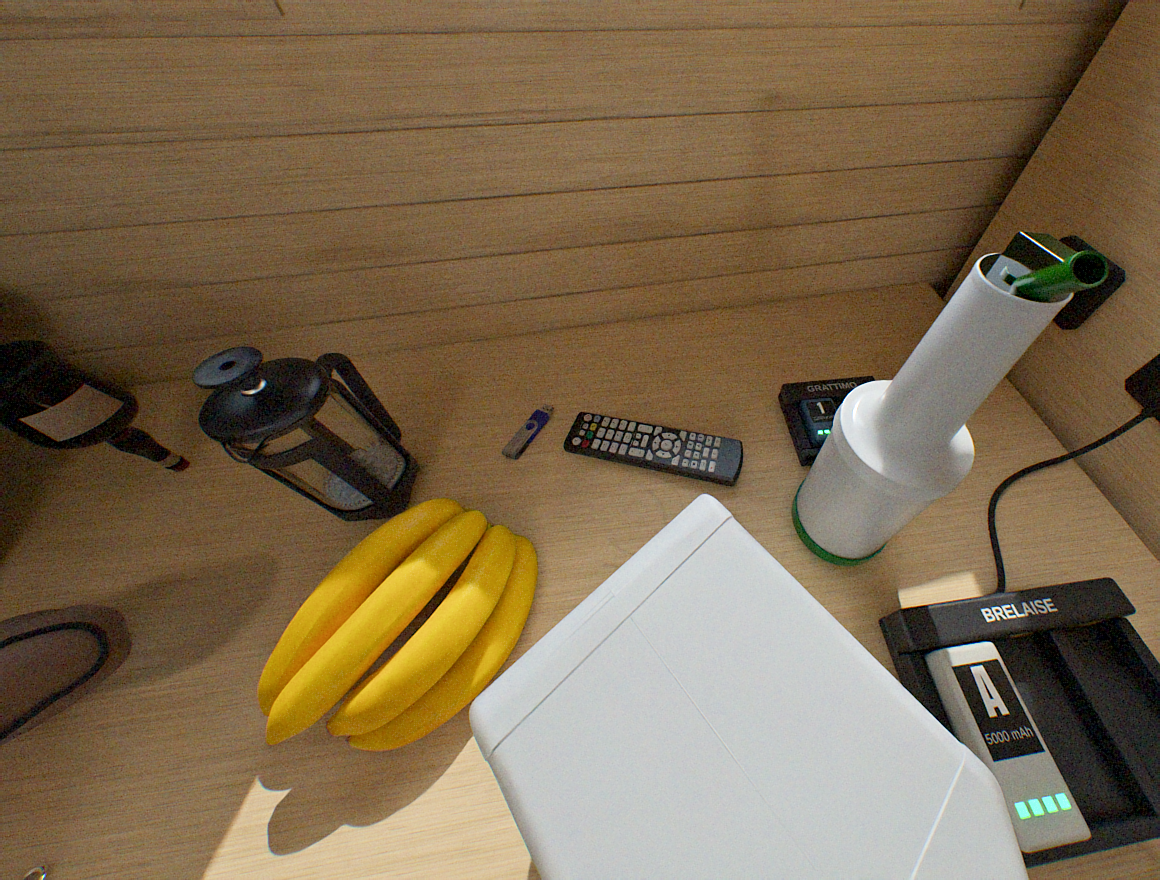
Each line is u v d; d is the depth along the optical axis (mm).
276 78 335
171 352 487
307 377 309
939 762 163
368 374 529
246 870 261
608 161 439
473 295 521
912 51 425
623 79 388
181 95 330
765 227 549
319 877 259
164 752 295
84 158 344
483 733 166
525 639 345
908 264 654
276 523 403
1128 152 414
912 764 163
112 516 403
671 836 149
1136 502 432
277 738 262
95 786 283
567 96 388
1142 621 365
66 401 338
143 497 416
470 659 307
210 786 284
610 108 407
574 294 555
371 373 530
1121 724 307
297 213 411
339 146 377
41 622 248
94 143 343
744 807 154
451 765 294
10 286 401
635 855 145
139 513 406
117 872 259
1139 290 414
